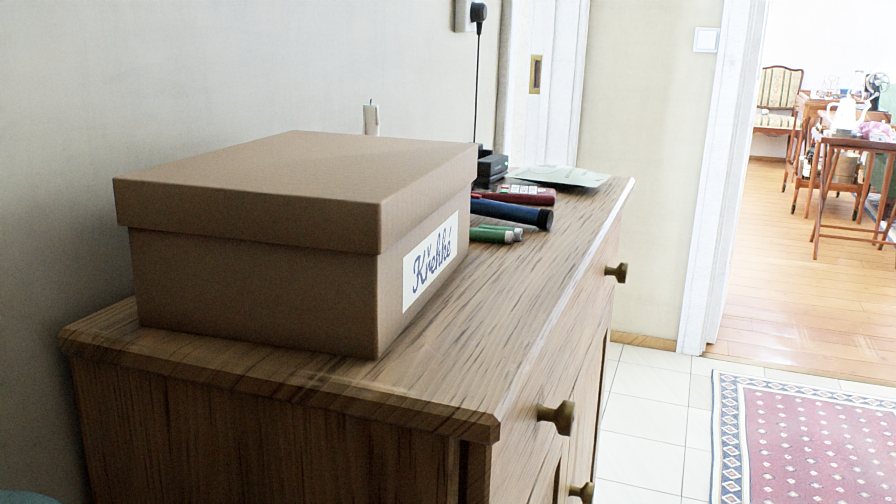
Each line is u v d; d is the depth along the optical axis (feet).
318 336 1.632
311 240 1.546
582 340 2.826
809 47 21.599
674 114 8.252
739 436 7.116
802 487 6.340
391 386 1.487
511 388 1.518
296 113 2.743
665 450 6.899
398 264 1.681
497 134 5.423
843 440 7.095
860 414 7.593
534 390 1.941
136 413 1.762
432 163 1.929
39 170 1.704
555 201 3.170
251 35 2.421
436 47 4.047
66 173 1.782
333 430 1.573
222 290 1.663
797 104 17.329
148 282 1.713
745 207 16.672
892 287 11.607
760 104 22.200
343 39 3.020
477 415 1.412
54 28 1.687
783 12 21.563
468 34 4.544
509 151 5.652
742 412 7.575
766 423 7.386
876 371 8.641
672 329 8.985
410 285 1.787
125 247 2.003
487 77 5.045
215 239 1.627
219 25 2.260
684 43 8.005
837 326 9.971
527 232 2.672
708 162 8.208
